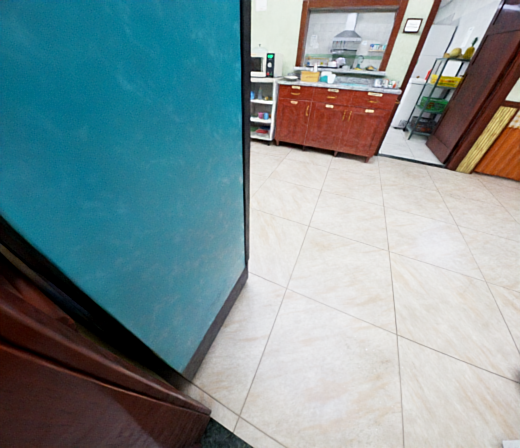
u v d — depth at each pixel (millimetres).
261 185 2019
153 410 284
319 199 1836
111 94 226
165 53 272
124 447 239
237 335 926
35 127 174
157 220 355
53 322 161
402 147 3014
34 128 174
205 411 620
